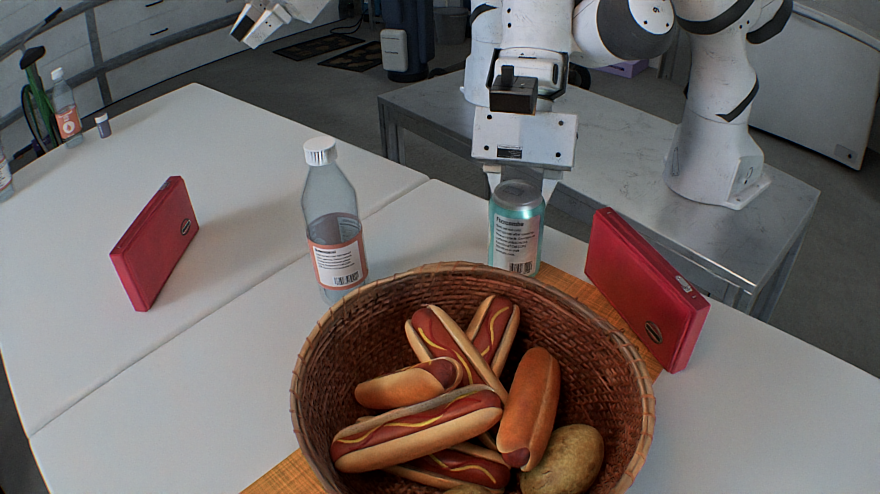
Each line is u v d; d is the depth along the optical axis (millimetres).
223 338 594
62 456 428
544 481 396
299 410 396
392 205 818
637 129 1048
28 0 2450
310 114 2980
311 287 667
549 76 550
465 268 516
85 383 521
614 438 428
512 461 383
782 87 2493
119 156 1010
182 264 708
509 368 542
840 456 409
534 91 500
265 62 3888
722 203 812
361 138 2694
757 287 665
